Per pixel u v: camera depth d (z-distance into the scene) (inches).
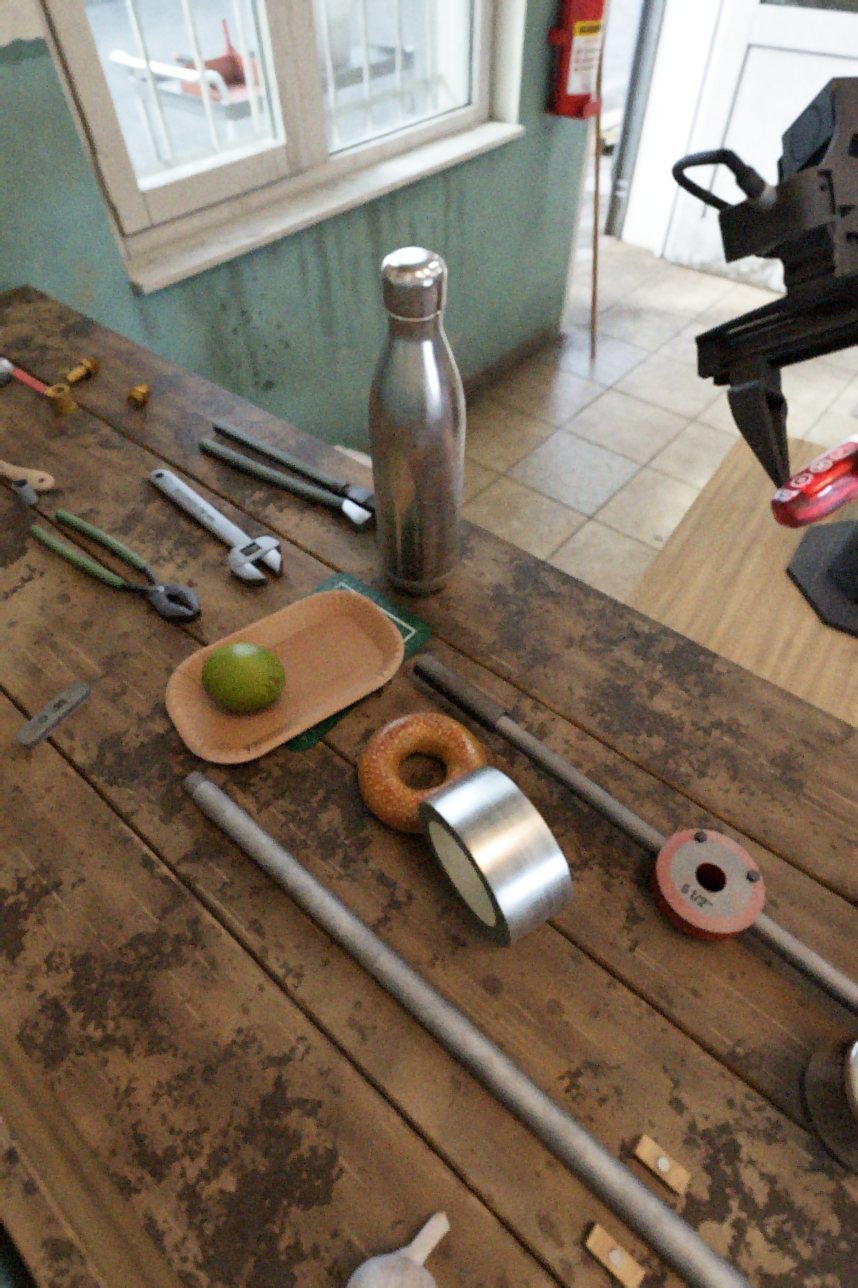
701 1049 16.70
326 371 72.46
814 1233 14.48
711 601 30.08
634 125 117.42
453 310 83.62
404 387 19.47
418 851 19.95
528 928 16.27
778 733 22.22
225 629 25.53
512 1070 15.81
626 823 19.18
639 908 18.80
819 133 15.34
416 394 19.53
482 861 15.51
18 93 41.23
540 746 20.74
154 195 53.41
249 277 59.67
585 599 26.13
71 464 32.25
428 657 22.87
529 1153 15.43
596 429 90.60
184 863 19.86
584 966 17.89
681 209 115.91
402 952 18.20
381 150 68.20
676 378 98.19
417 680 23.86
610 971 17.93
